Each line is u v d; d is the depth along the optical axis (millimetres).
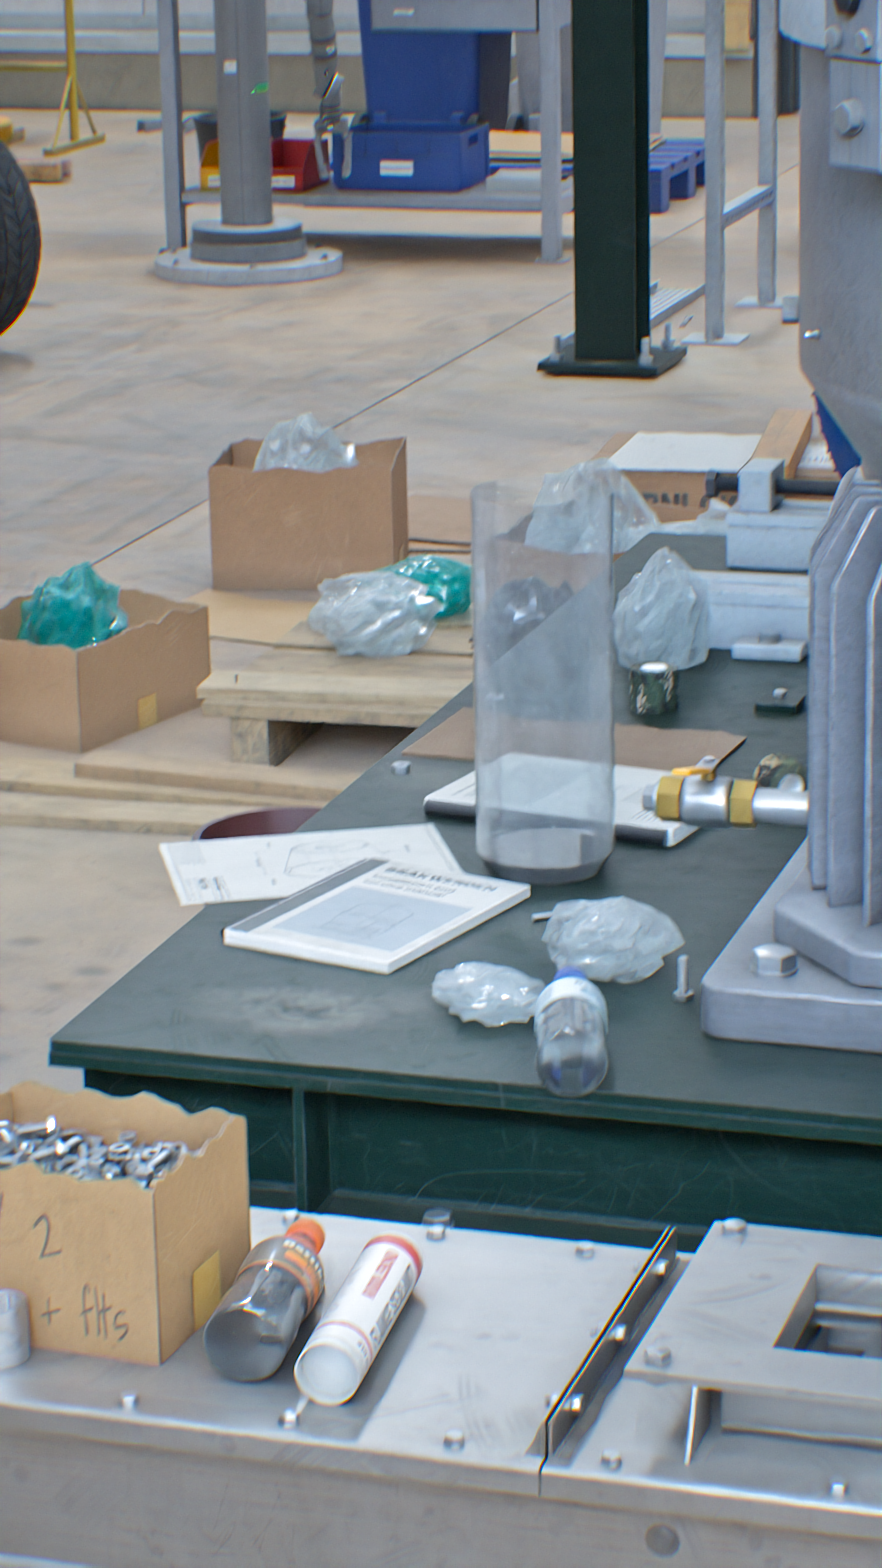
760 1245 2894
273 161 11268
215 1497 2805
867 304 3327
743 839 3966
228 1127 2918
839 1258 2867
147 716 6035
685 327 9715
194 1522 2816
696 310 9977
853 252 3341
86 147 13907
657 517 6174
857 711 3421
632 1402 2759
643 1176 3356
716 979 3387
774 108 9903
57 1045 3414
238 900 3800
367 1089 3330
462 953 3626
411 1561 2768
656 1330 2748
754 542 5178
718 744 4309
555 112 10733
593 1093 3264
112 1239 2824
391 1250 2919
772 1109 3217
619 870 3871
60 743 5912
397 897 3757
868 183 3298
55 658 5874
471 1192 3413
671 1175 3347
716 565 5208
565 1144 3371
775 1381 2661
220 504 6916
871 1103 3221
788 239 11224
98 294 10456
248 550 6936
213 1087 3464
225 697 5761
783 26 3434
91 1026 3447
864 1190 3295
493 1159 3397
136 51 15035
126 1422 2754
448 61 12872
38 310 10202
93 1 15244
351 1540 2779
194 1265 2882
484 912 3717
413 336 9664
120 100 15117
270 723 5749
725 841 3961
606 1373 2804
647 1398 2765
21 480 7977
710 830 4000
